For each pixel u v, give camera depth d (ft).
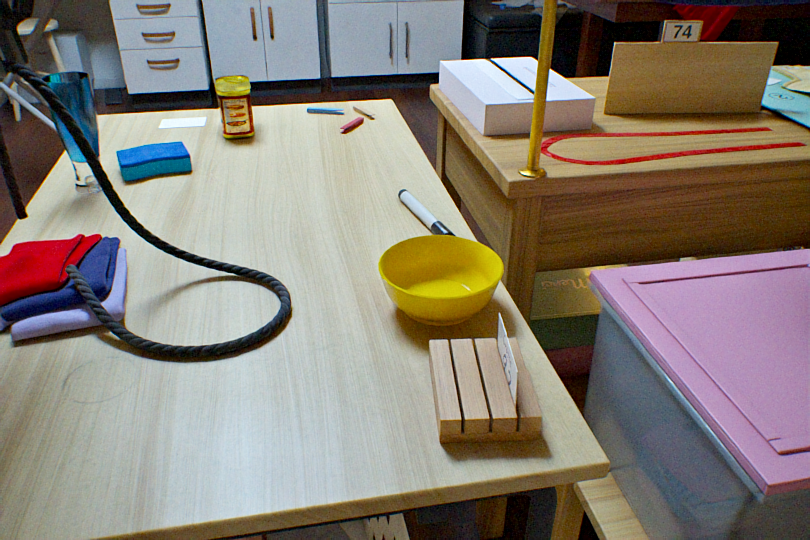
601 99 3.939
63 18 12.299
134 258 2.548
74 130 1.992
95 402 1.853
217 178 3.219
